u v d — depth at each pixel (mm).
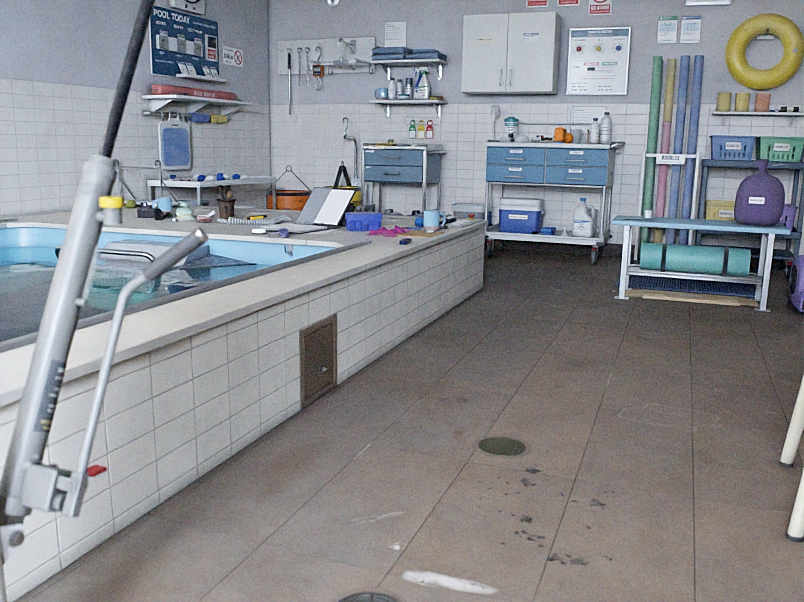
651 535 1649
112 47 4937
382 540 1620
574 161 5422
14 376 1374
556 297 4290
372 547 1591
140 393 1654
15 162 4292
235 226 3942
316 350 2464
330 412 2391
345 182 6688
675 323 3690
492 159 5643
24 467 1069
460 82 6190
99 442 1543
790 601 1400
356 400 2508
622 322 3695
